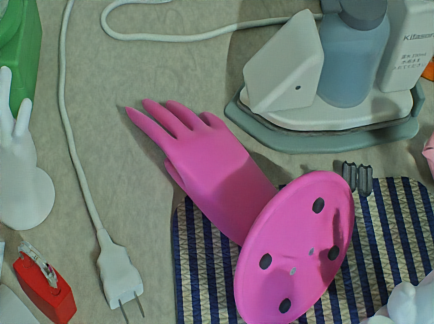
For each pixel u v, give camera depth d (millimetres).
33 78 568
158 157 557
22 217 514
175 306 495
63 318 473
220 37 623
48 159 551
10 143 448
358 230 527
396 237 525
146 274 506
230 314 489
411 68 543
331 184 445
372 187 539
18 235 517
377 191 545
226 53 614
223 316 488
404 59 533
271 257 431
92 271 505
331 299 498
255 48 618
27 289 472
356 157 566
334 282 505
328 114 553
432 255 519
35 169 495
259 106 543
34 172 494
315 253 464
